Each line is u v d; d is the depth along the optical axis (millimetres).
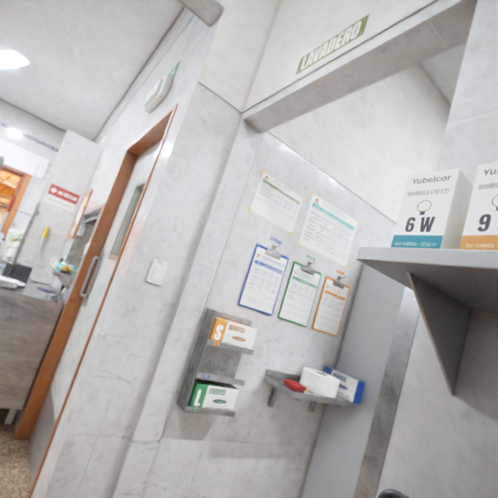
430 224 407
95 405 1264
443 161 653
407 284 498
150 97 1942
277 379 1691
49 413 1885
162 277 1371
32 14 3070
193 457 1506
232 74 1507
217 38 1456
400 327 610
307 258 1824
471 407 487
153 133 1905
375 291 1949
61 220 3555
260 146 1613
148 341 1363
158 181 1373
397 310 1804
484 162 590
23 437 2071
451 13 785
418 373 560
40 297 2198
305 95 1223
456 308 499
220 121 1487
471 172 602
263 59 1555
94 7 2738
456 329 503
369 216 2096
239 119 1540
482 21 689
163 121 1722
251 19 1545
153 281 1351
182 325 1409
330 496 1756
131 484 1326
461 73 687
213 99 1462
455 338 503
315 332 1890
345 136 1935
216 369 1543
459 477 472
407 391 565
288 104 1305
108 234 2262
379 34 940
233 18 1494
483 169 380
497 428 457
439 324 474
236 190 1517
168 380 1388
